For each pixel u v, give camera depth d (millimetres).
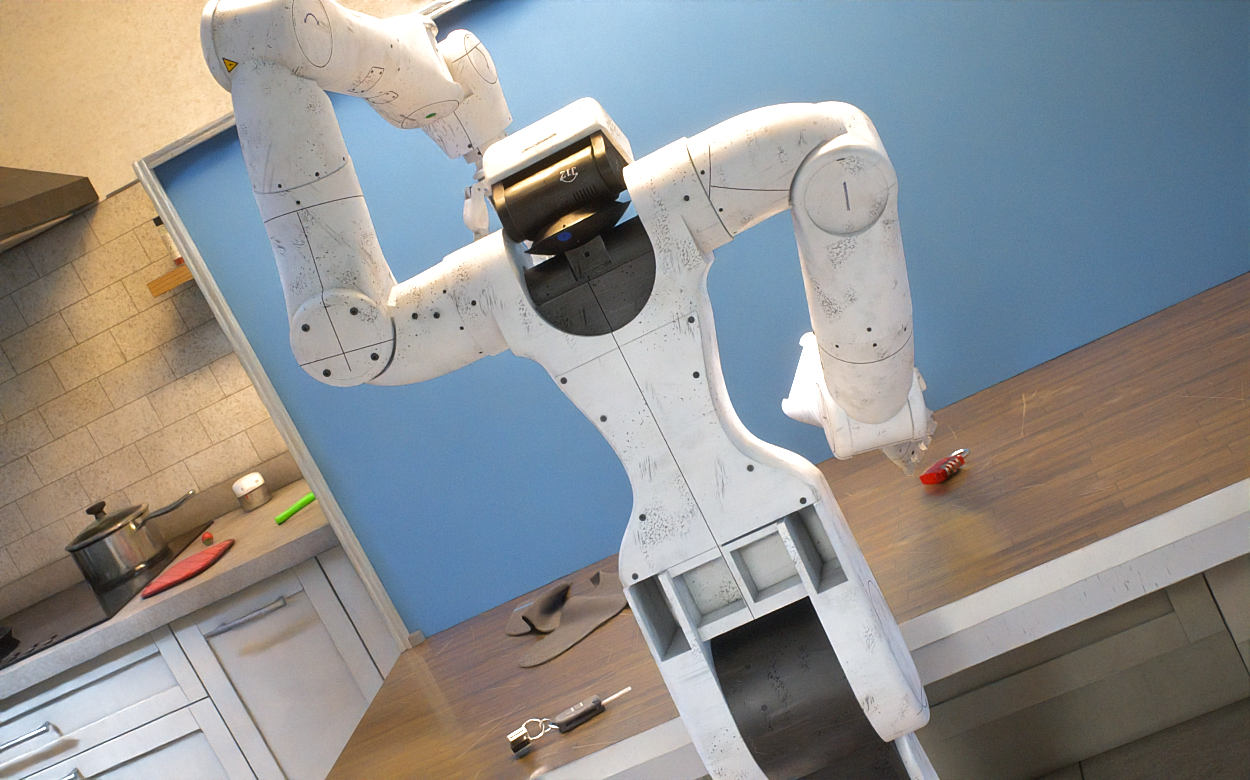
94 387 3726
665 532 1669
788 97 2618
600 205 1661
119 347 3695
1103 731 3056
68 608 3533
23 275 3683
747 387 2734
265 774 3226
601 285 1654
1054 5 2543
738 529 1659
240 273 2783
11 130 3613
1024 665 2984
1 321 3716
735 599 1717
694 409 1649
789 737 1653
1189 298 2622
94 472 3776
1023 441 2380
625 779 2094
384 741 2499
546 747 2170
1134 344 2542
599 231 1665
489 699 2449
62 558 3836
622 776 2094
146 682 3219
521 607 2786
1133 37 2541
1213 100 2550
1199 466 2005
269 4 1621
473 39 1998
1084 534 1982
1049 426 2386
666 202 1627
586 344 1656
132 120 3573
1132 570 1960
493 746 2264
